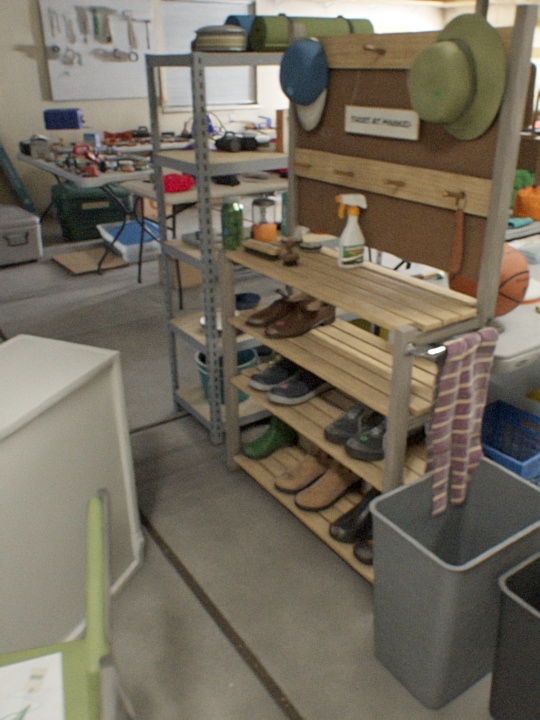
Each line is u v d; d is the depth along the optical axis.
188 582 2.051
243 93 7.646
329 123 2.066
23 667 1.226
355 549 2.013
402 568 1.540
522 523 1.700
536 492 1.643
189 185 4.116
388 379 1.858
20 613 1.611
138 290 4.644
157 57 2.340
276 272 1.993
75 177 4.678
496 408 2.533
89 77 6.566
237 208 2.479
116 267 5.126
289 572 2.077
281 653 1.794
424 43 1.660
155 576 2.067
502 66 1.469
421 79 1.537
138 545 2.054
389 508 1.640
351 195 1.941
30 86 6.315
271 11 7.441
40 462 1.593
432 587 1.461
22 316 4.191
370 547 1.994
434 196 1.756
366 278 1.932
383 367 1.927
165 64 2.303
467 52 1.473
